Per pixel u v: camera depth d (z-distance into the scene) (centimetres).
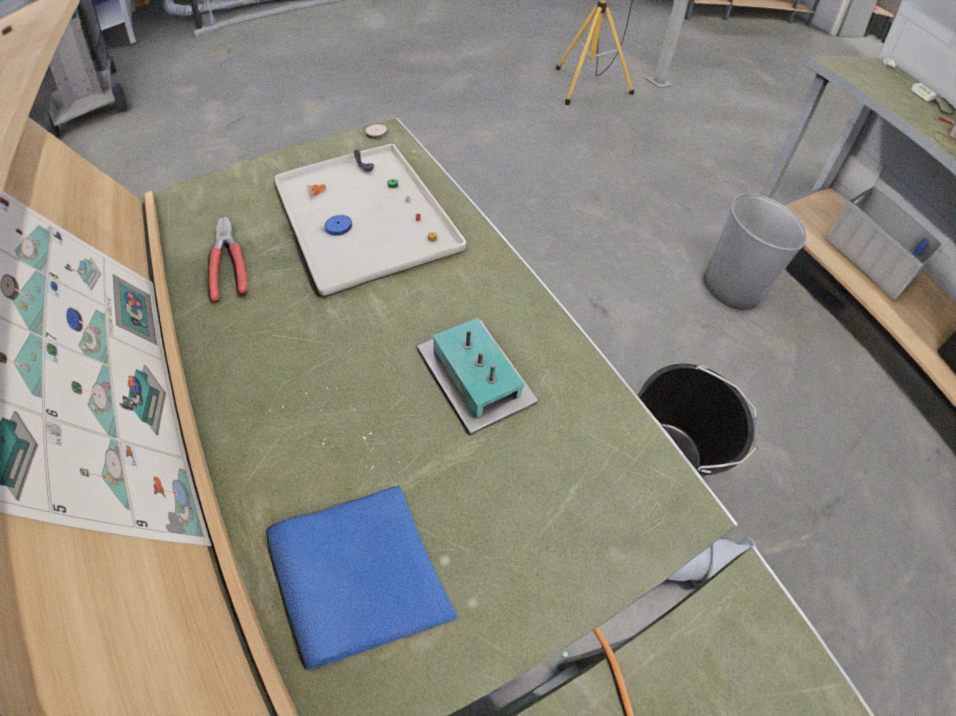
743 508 143.1
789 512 142.5
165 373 59.0
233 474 52.7
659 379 139.6
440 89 282.6
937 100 151.0
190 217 77.5
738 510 142.7
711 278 193.9
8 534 27.5
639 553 50.7
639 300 190.8
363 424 57.8
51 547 30.6
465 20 361.3
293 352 63.0
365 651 43.4
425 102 271.8
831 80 142.4
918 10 145.0
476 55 317.3
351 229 76.6
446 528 51.4
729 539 137.2
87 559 33.1
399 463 55.3
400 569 47.7
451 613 45.9
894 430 162.2
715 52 372.2
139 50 330.3
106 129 253.1
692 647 44.8
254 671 41.0
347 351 63.6
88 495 37.3
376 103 269.0
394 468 54.9
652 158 252.9
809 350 182.5
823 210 208.3
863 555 133.5
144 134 247.9
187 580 41.7
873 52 495.2
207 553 46.5
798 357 180.0
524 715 40.8
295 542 47.5
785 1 490.6
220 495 51.1
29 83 28.3
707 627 46.0
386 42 326.0
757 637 45.3
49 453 35.7
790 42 434.9
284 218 78.0
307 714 39.2
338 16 360.7
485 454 56.7
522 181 230.4
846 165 213.3
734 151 268.3
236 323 65.1
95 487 38.6
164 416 53.9
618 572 49.5
